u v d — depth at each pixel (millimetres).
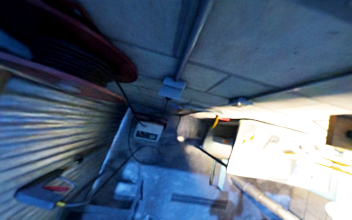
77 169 916
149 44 289
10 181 469
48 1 221
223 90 472
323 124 637
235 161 883
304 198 1740
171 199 1635
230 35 214
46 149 575
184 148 1717
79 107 668
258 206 1802
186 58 289
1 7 201
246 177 1817
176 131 1676
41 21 215
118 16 226
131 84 694
